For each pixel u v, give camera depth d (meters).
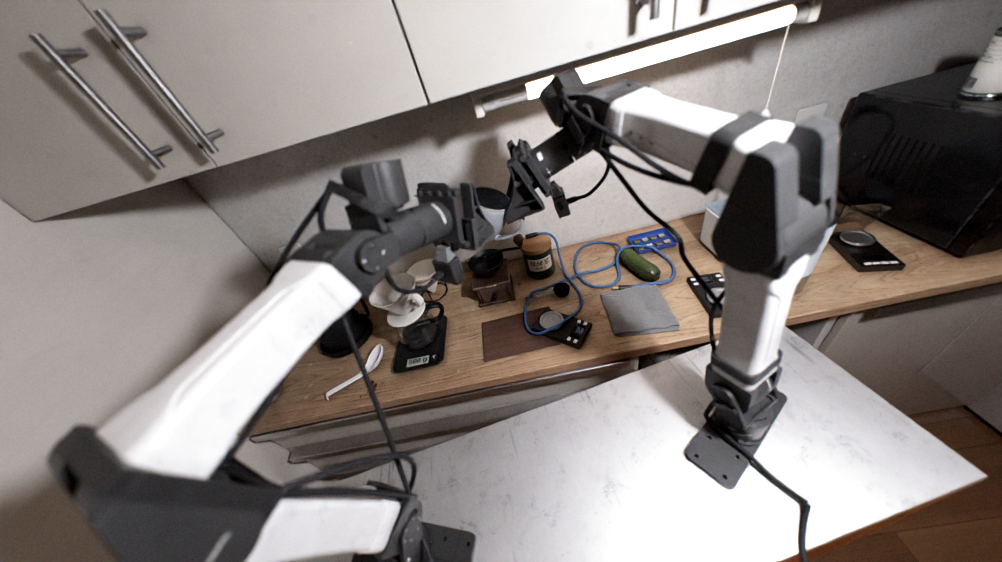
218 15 0.401
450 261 0.485
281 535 0.277
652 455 0.514
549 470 0.534
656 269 0.811
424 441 0.962
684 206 0.988
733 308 0.381
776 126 0.288
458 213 0.450
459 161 0.849
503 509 0.507
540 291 0.914
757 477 0.461
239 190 0.854
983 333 0.815
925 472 0.423
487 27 0.428
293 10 0.403
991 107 0.594
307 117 0.480
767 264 0.297
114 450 0.195
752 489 0.453
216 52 0.423
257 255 0.985
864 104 0.770
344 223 0.938
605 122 0.398
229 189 0.850
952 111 0.625
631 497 0.479
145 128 0.473
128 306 0.654
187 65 0.430
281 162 0.817
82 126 0.465
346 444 0.894
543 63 0.459
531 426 0.597
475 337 0.839
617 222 1.007
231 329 0.256
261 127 0.483
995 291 0.656
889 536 0.969
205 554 0.214
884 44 0.750
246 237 0.943
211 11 0.398
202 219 0.850
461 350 0.816
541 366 0.722
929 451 0.438
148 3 0.389
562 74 0.463
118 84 0.437
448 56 0.445
